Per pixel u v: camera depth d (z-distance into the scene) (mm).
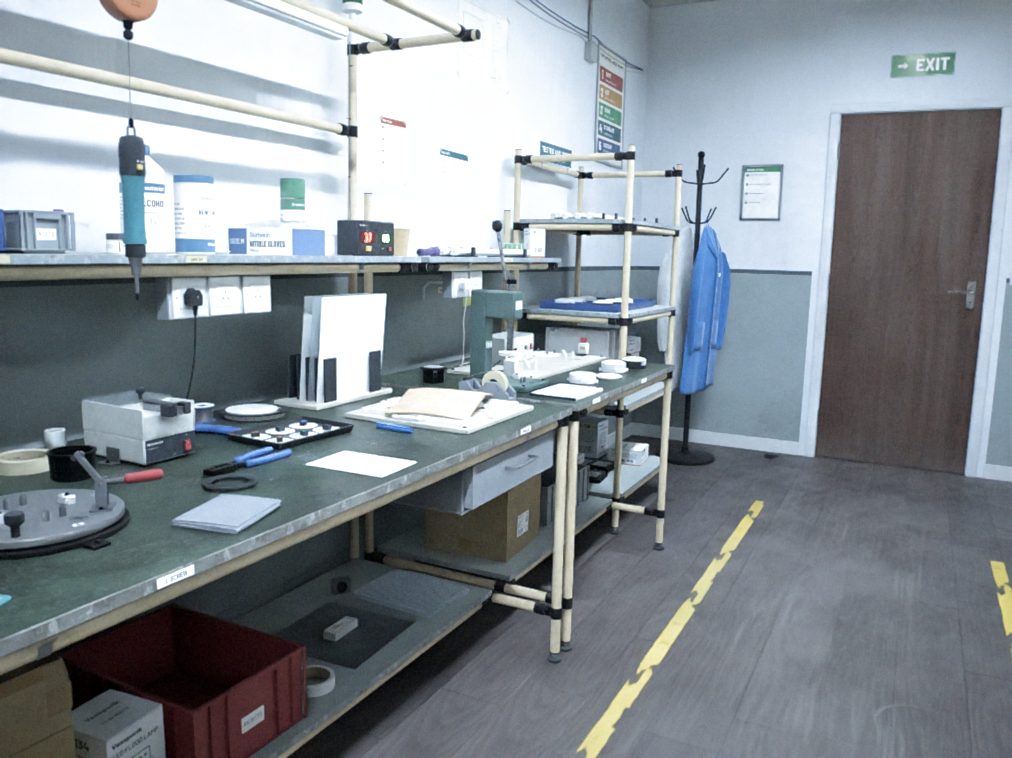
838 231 4607
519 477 2010
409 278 2880
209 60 2000
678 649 2415
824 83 4538
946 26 4224
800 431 4842
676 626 2565
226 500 1298
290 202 2099
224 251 1937
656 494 3998
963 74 4217
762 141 4734
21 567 1032
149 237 1652
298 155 2318
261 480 1457
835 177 4569
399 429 1869
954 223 4330
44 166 1647
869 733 1989
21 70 1583
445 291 2673
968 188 4278
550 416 2099
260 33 2142
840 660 2359
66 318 1723
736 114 4782
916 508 3843
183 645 1837
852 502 3923
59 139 1670
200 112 1992
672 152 4985
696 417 5127
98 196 1765
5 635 850
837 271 4637
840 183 4569
